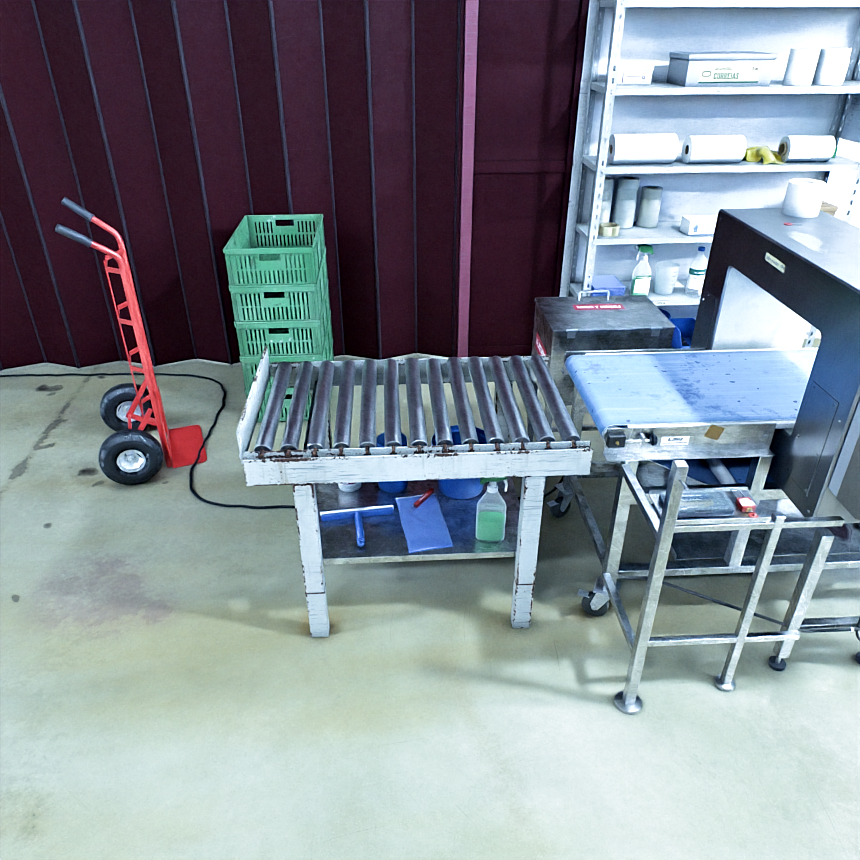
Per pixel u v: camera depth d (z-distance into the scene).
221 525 2.865
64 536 2.806
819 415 1.933
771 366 2.428
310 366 2.462
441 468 2.029
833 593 2.529
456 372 2.400
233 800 1.871
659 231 3.617
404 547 2.316
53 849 1.762
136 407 3.431
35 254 3.769
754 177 3.725
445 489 2.536
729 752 1.990
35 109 3.431
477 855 1.749
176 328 4.062
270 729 2.055
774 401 2.213
